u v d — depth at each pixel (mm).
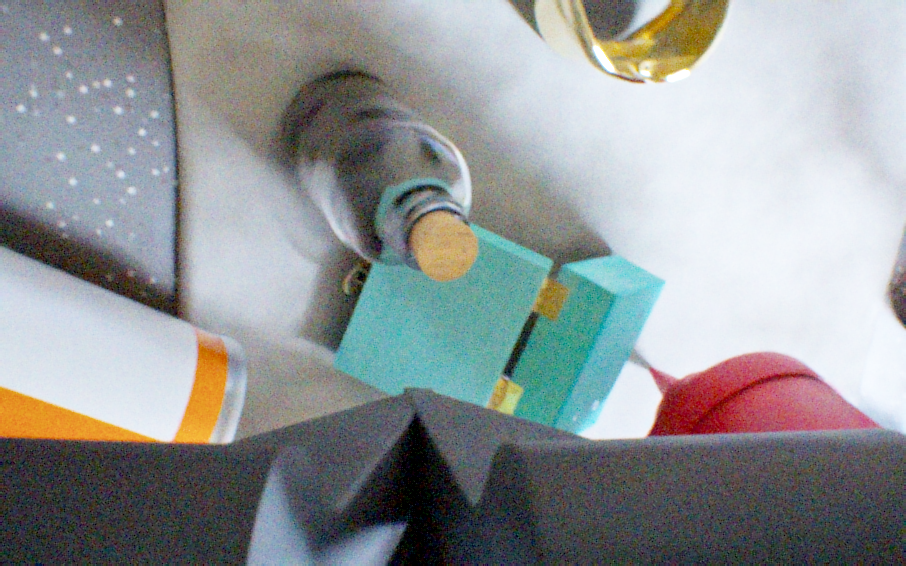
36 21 284
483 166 353
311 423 91
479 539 58
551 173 364
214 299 337
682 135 377
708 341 427
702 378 350
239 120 315
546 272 330
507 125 349
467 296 338
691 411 344
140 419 283
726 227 403
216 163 318
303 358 360
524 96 347
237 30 303
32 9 282
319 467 73
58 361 271
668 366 425
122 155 308
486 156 351
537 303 344
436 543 82
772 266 421
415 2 318
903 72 401
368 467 73
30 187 302
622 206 381
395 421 93
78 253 316
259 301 344
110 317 286
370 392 377
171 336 298
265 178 326
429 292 340
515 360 394
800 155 401
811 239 422
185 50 300
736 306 424
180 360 294
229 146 317
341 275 351
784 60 379
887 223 433
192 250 327
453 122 341
